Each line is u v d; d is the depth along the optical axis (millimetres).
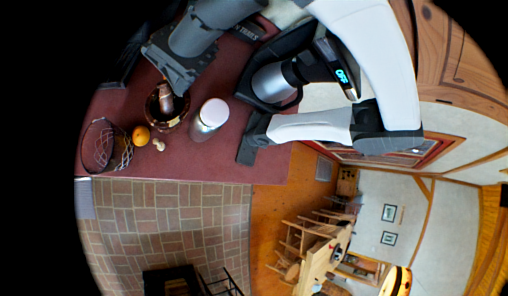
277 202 1848
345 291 3127
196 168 286
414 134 122
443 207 2001
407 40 76
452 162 1034
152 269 520
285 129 264
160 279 509
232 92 314
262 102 371
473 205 1339
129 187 421
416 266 2246
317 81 263
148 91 113
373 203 3238
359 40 53
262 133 288
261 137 309
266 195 1664
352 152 2170
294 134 274
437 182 2147
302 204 2377
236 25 172
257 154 448
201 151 289
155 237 616
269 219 1765
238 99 338
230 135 351
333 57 156
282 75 269
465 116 298
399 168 2565
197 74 89
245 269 1489
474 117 236
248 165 415
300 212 2366
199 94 237
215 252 1138
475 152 499
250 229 1518
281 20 212
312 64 208
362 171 3459
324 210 2965
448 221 1859
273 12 170
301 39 210
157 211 652
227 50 235
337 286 3358
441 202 2050
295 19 209
